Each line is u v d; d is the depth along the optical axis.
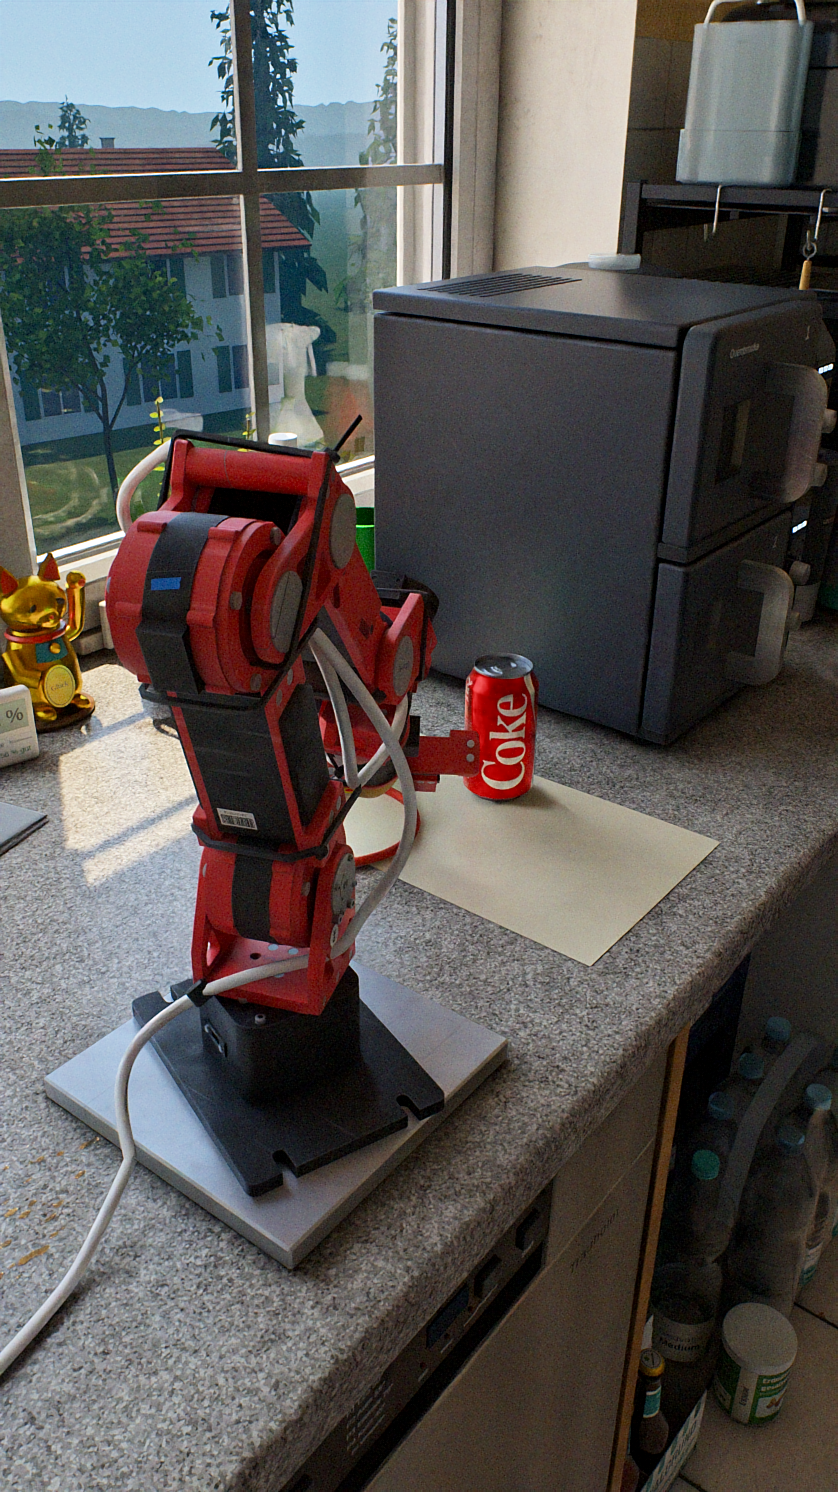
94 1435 0.543
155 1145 0.674
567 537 1.093
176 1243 0.635
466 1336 0.778
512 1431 0.871
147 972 0.835
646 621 1.074
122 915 0.894
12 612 1.108
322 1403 0.565
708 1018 1.560
